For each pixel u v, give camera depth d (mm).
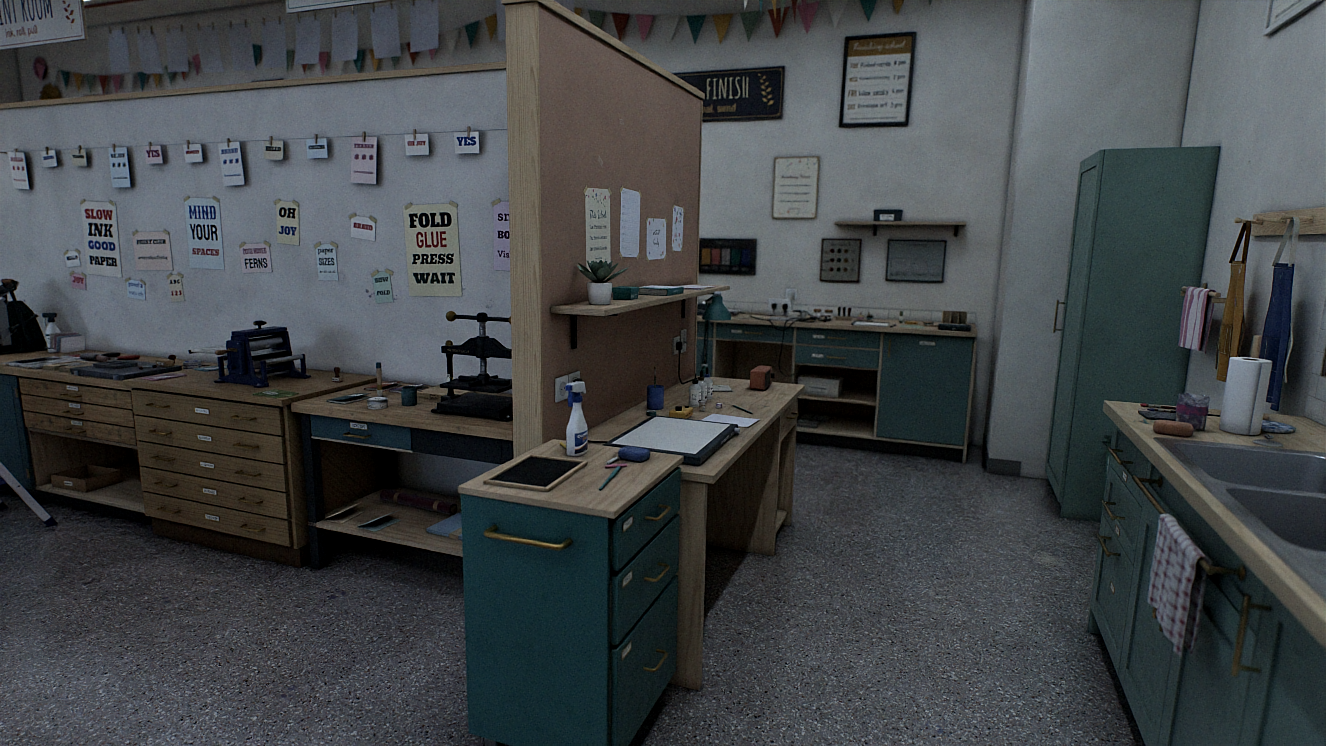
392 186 3427
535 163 2302
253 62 5045
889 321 5392
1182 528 1894
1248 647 1464
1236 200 3267
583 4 6025
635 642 1979
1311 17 2705
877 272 5516
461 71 3184
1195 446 2119
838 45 5363
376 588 3096
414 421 2890
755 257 5825
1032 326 4563
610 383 2955
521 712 1986
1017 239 4517
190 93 3784
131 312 4237
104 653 2589
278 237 3731
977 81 5074
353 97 3428
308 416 3135
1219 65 3629
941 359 4935
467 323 3396
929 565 3401
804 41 5445
